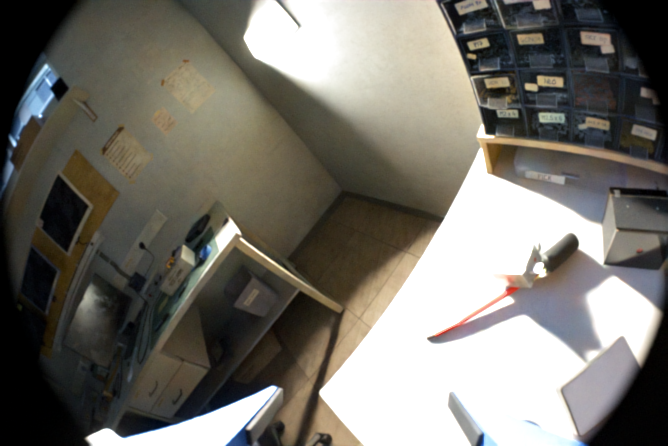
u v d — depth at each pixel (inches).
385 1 17.22
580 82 6.14
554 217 9.45
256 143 55.81
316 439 27.71
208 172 50.27
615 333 4.15
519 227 10.69
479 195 13.73
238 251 59.19
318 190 70.13
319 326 49.44
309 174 67.08
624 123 4.96
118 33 26.12
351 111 38.24
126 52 29.52
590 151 6.76
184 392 29.41
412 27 18.41
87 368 30.64
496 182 13.42
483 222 12.43
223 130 49.99
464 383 7.70
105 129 32.13
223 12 30.98
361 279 51.80
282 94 47.48
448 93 22.90
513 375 6.57
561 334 6.18
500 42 8.79
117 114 33.15
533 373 6.03
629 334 3.52
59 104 18.45
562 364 5.35
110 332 28.77
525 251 8.19
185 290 29.41
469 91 20.70
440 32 17.02
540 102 7.79
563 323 6.39
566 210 9.09
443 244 13.29
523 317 7.92
